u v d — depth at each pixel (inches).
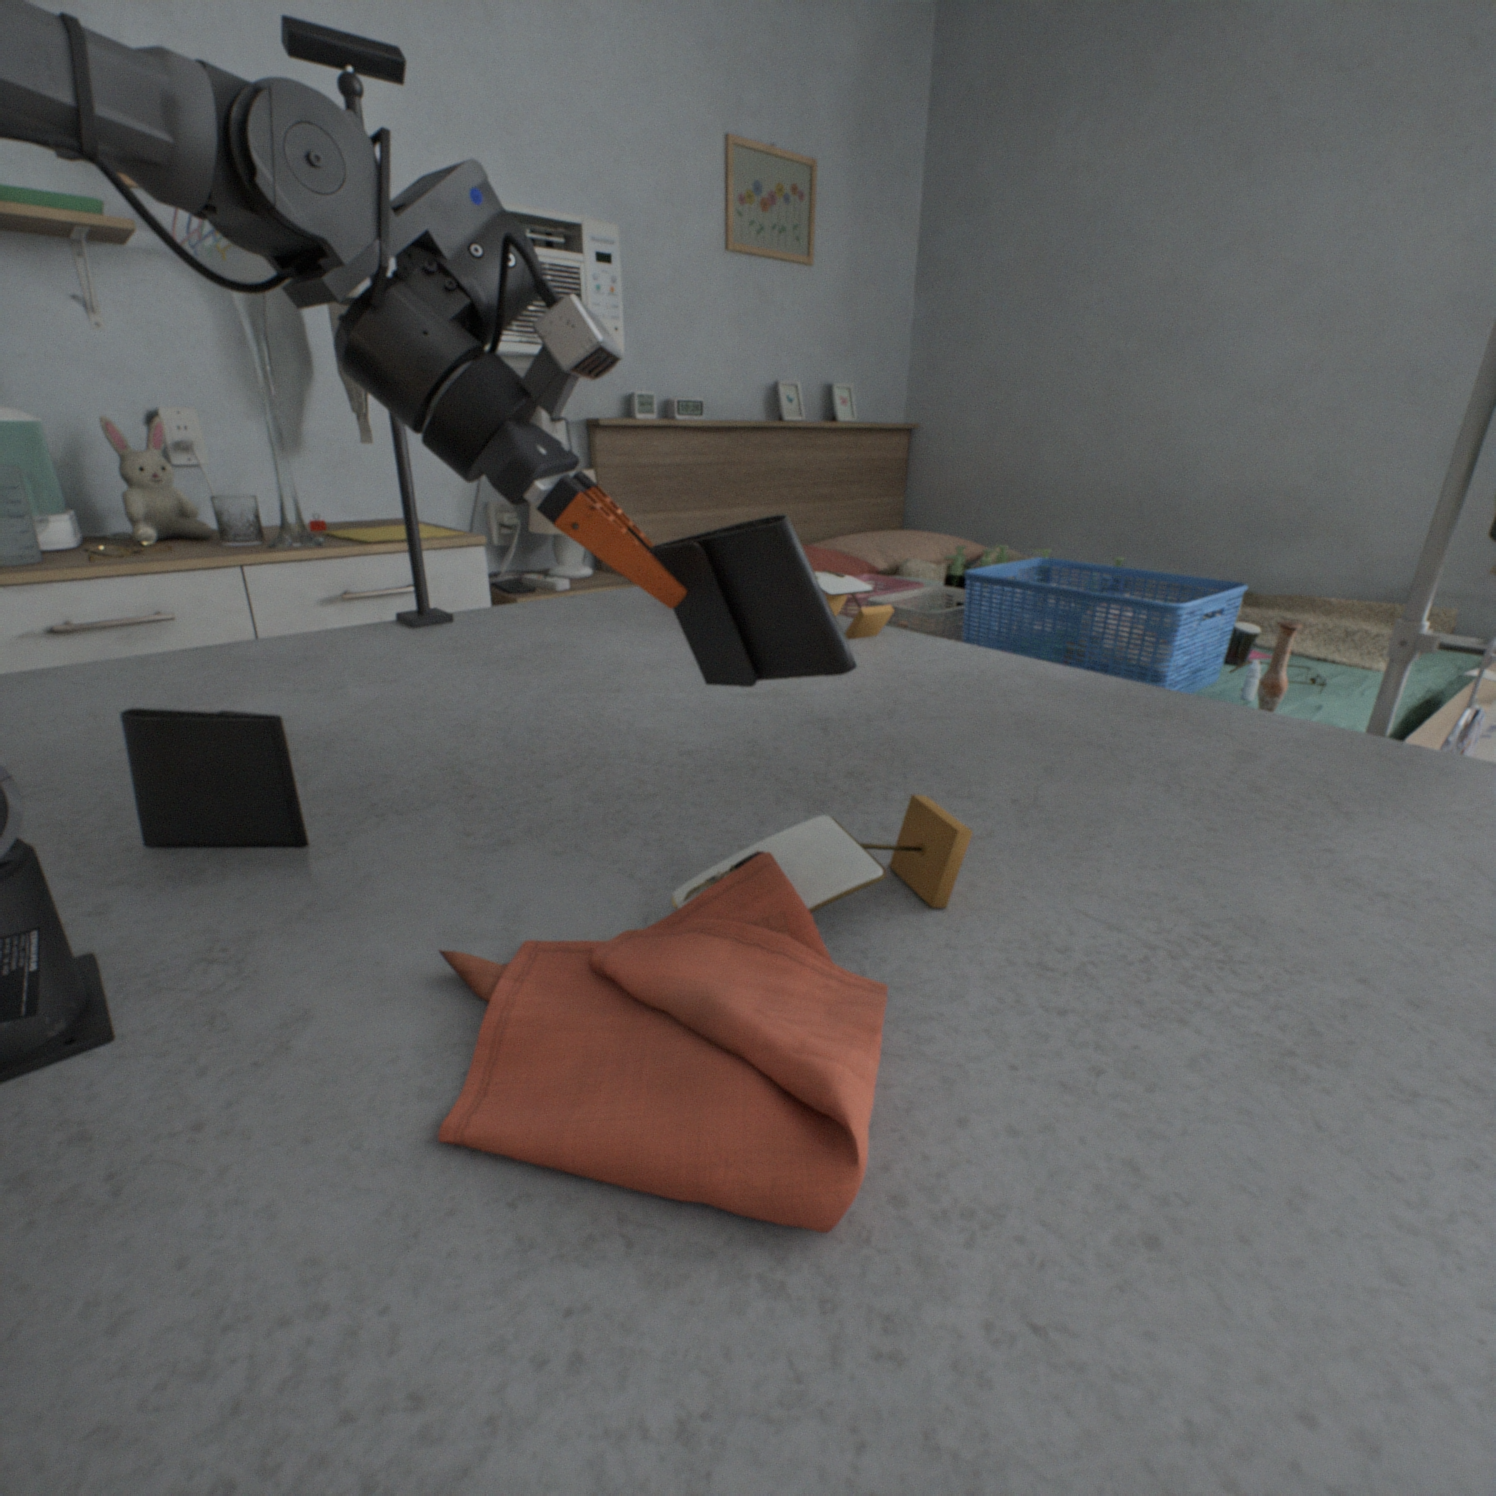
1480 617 82.83
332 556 63.21
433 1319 9.99
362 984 15.96
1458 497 34.36
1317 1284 10.50
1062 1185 11.85
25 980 13.67
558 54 81.38
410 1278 10.47
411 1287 10.36
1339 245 84.28
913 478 130.71
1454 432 81.02
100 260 64.08
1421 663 70.61
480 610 48.25
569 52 81.99
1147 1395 9.27
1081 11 97.03
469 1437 8.83
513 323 81.46
